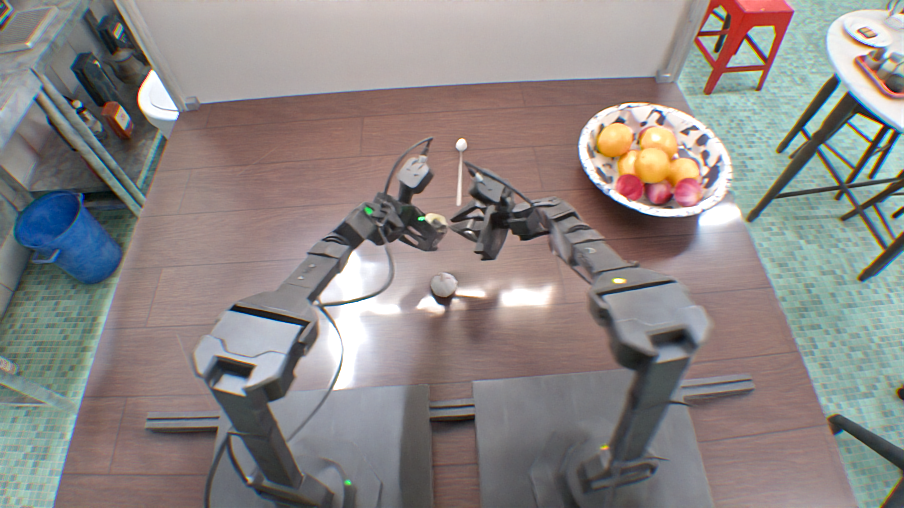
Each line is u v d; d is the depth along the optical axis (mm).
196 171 1232
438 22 1221
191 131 1315
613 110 1180
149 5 1117
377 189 1183
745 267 1040
